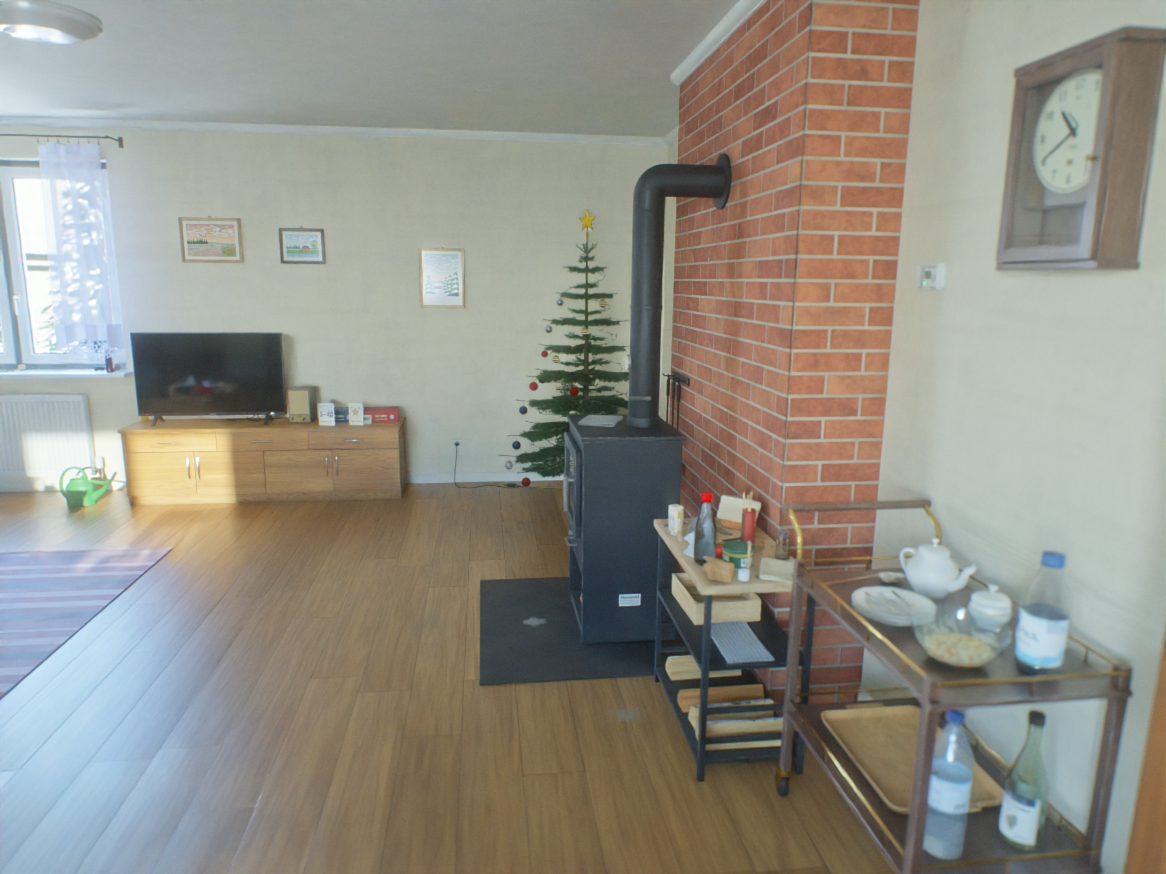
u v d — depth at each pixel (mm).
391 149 5306
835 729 2122
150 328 5331
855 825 2171
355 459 5229
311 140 5230
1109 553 1666
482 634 3310
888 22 2351
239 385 5209
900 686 2524
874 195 2448
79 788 2288
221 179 5205
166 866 1989
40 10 2844
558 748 2518
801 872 1995
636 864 2018
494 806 2236
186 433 5055
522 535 4618
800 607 2154
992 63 2022
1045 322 1847
